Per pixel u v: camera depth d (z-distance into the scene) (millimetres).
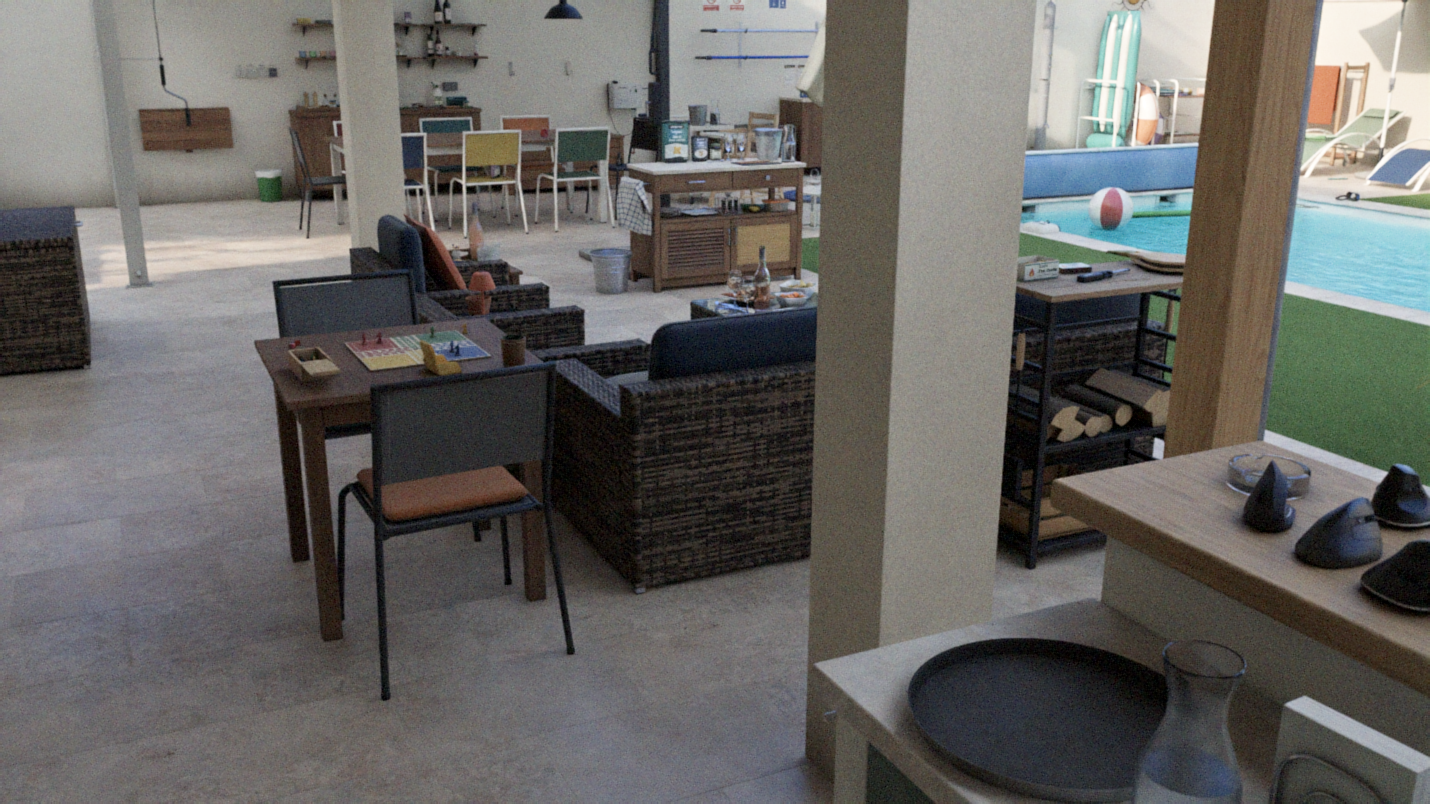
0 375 6301
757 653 3563
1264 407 2856
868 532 2666
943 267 2498
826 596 2870
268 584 3984
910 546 2652
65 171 11728
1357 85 15961
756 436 3960
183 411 5736
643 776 2980
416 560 4165
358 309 4431
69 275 6265
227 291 8270
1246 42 2546
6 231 6379
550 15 10831
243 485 4828
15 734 3143
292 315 4327
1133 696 1581
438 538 4343
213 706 3274
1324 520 1540
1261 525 1638
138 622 3728
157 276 8741
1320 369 6557
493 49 13153
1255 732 1510
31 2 11261
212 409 5767
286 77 12349
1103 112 16544
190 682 3393
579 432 4227
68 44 11471
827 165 2633
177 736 3137
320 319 4372
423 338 3992
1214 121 2643
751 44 14413
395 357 3765
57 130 11612
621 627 3712
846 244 2603
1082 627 1770
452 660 3516
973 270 2533
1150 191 13413
